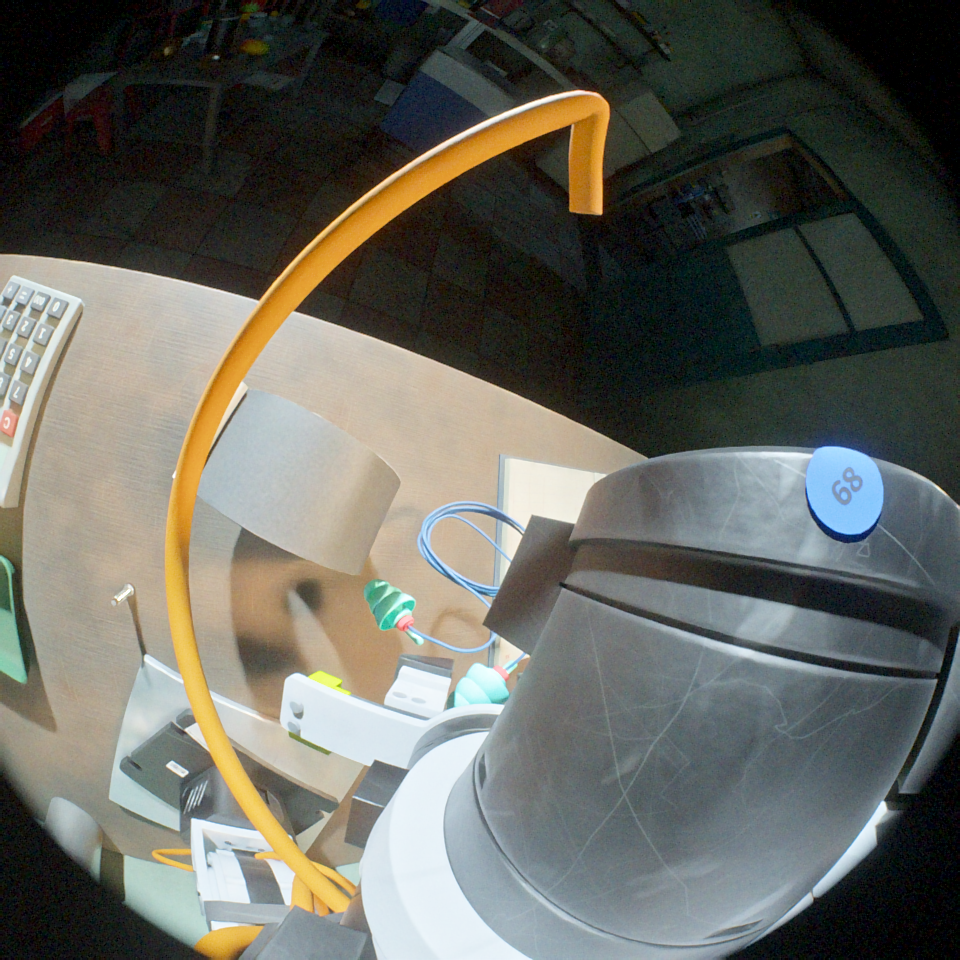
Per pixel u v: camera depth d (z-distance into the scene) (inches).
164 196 21.51
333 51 34.35
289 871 2.23
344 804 7.39
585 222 88.20
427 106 28.29
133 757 2.97
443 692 4.53
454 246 52.43
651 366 56.19
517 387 57.95
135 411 5.92
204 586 6.79
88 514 4.68
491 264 57.75
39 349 3.07
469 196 56.70
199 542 6.91
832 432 29.48
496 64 43.59
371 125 42.54
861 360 24.06
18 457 2.68
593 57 39.41
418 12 22.78
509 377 56.96
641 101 42.19
